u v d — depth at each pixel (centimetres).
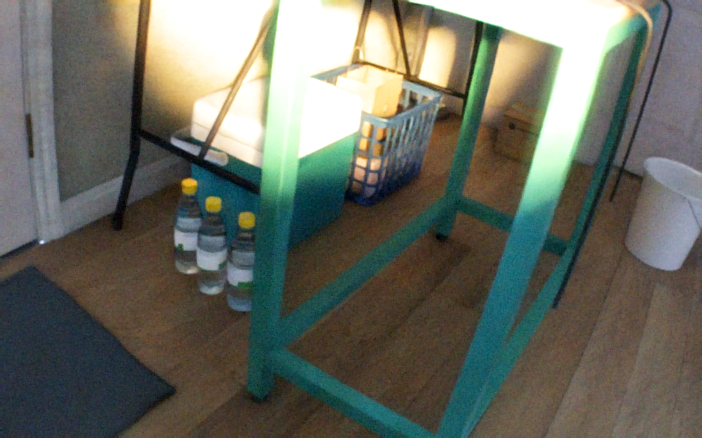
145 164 153.9
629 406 114.5
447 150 214.8
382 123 156.6
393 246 129.9
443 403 110.5
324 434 100.0
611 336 135.0
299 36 70.7
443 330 129.4
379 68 198.9
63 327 108.2
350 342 121.8
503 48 230.1
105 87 131.5
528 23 55.5
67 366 100.3
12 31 103.2
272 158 79.9
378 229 161.3
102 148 138.3
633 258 169.4
